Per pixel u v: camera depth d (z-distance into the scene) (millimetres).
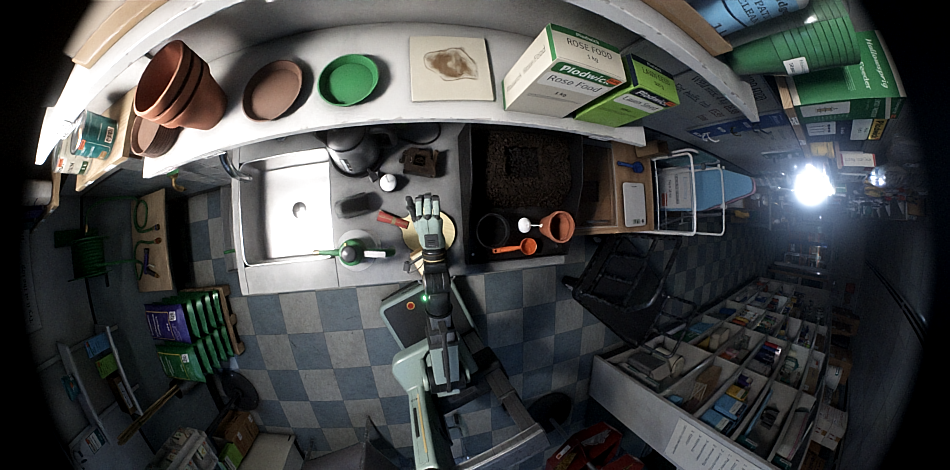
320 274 759
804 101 148
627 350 2223
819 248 3758
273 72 306
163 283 767
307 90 338
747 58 161
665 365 1926
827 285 2449
